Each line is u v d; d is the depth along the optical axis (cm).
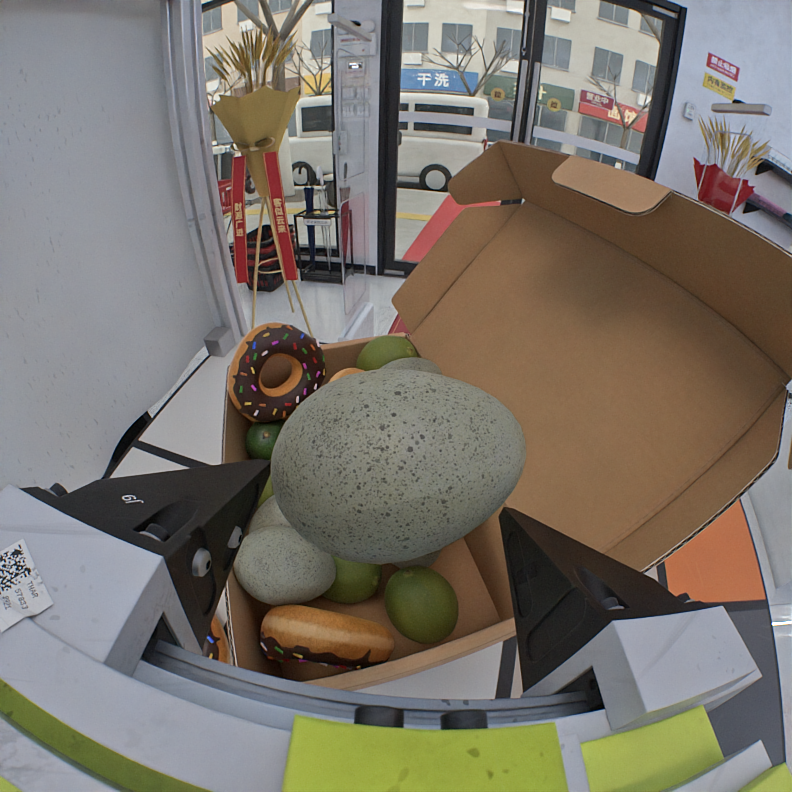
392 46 140.2
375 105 168.6
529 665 7.3
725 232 11.2
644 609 5.9
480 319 31.2
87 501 5.3
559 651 6.4
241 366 30.0
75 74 15.8
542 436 23.6
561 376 23.6
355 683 15.9
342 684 15.8
